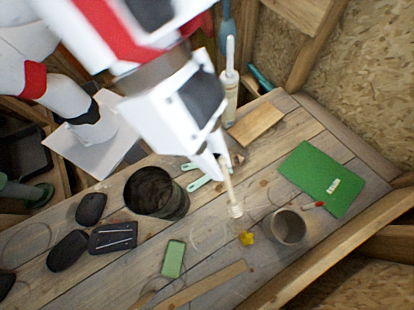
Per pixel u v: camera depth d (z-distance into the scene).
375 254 0.426
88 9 0.091
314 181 0.518
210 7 0.946
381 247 0.397
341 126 0.605
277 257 0.453
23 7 0.140
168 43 0.126
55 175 0.991
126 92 0.140
